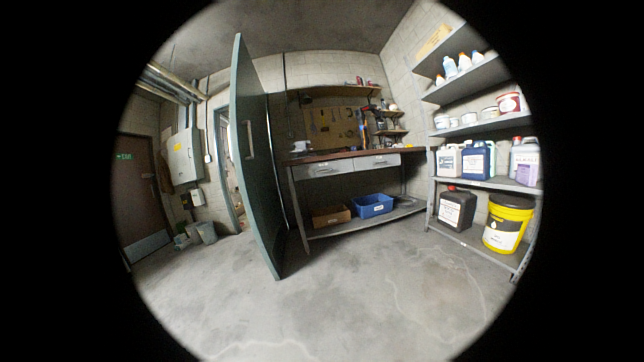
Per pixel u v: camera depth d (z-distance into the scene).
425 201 1.220
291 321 0.412
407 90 1.146
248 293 0.574
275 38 0.883
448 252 0.609
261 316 0.424
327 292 0.596
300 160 0.836
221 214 1.408
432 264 0.580
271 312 0.458
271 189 1.133
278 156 1.409
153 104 0.769
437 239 0.787
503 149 0.376
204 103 1.113
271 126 1.338
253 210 0.634
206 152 1.247
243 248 1.139
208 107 1.139
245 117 0.650
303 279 0.721
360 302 0.492
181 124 1.017
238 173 0.569
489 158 0.395
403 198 1.468
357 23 0.779
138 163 0.703
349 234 1.249
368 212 1.141
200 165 1.209
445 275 0.459
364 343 0.275
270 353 0.238
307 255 0.996
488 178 0.414
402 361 0.161
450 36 0.259
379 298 0.488
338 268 0.795
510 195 0.334
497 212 0.347
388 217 1.082
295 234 1.411
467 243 0.515
